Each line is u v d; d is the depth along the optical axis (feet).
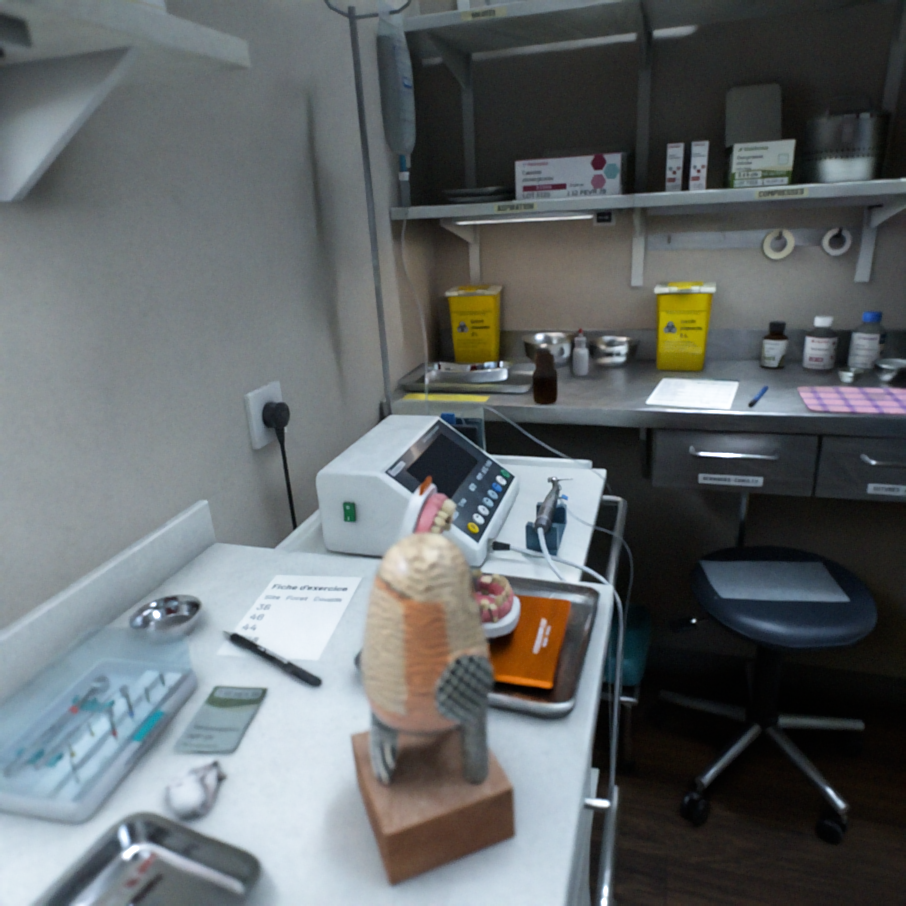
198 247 2.740
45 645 2.085
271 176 3.208
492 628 1.991
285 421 3.215
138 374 2.464
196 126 2.690
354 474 2.904
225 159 2.874
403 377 4.829
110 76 1.689
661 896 4.257
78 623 2.201
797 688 5.916
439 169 5.240
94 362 2.271
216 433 2.914
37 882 1.432
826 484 3.914
